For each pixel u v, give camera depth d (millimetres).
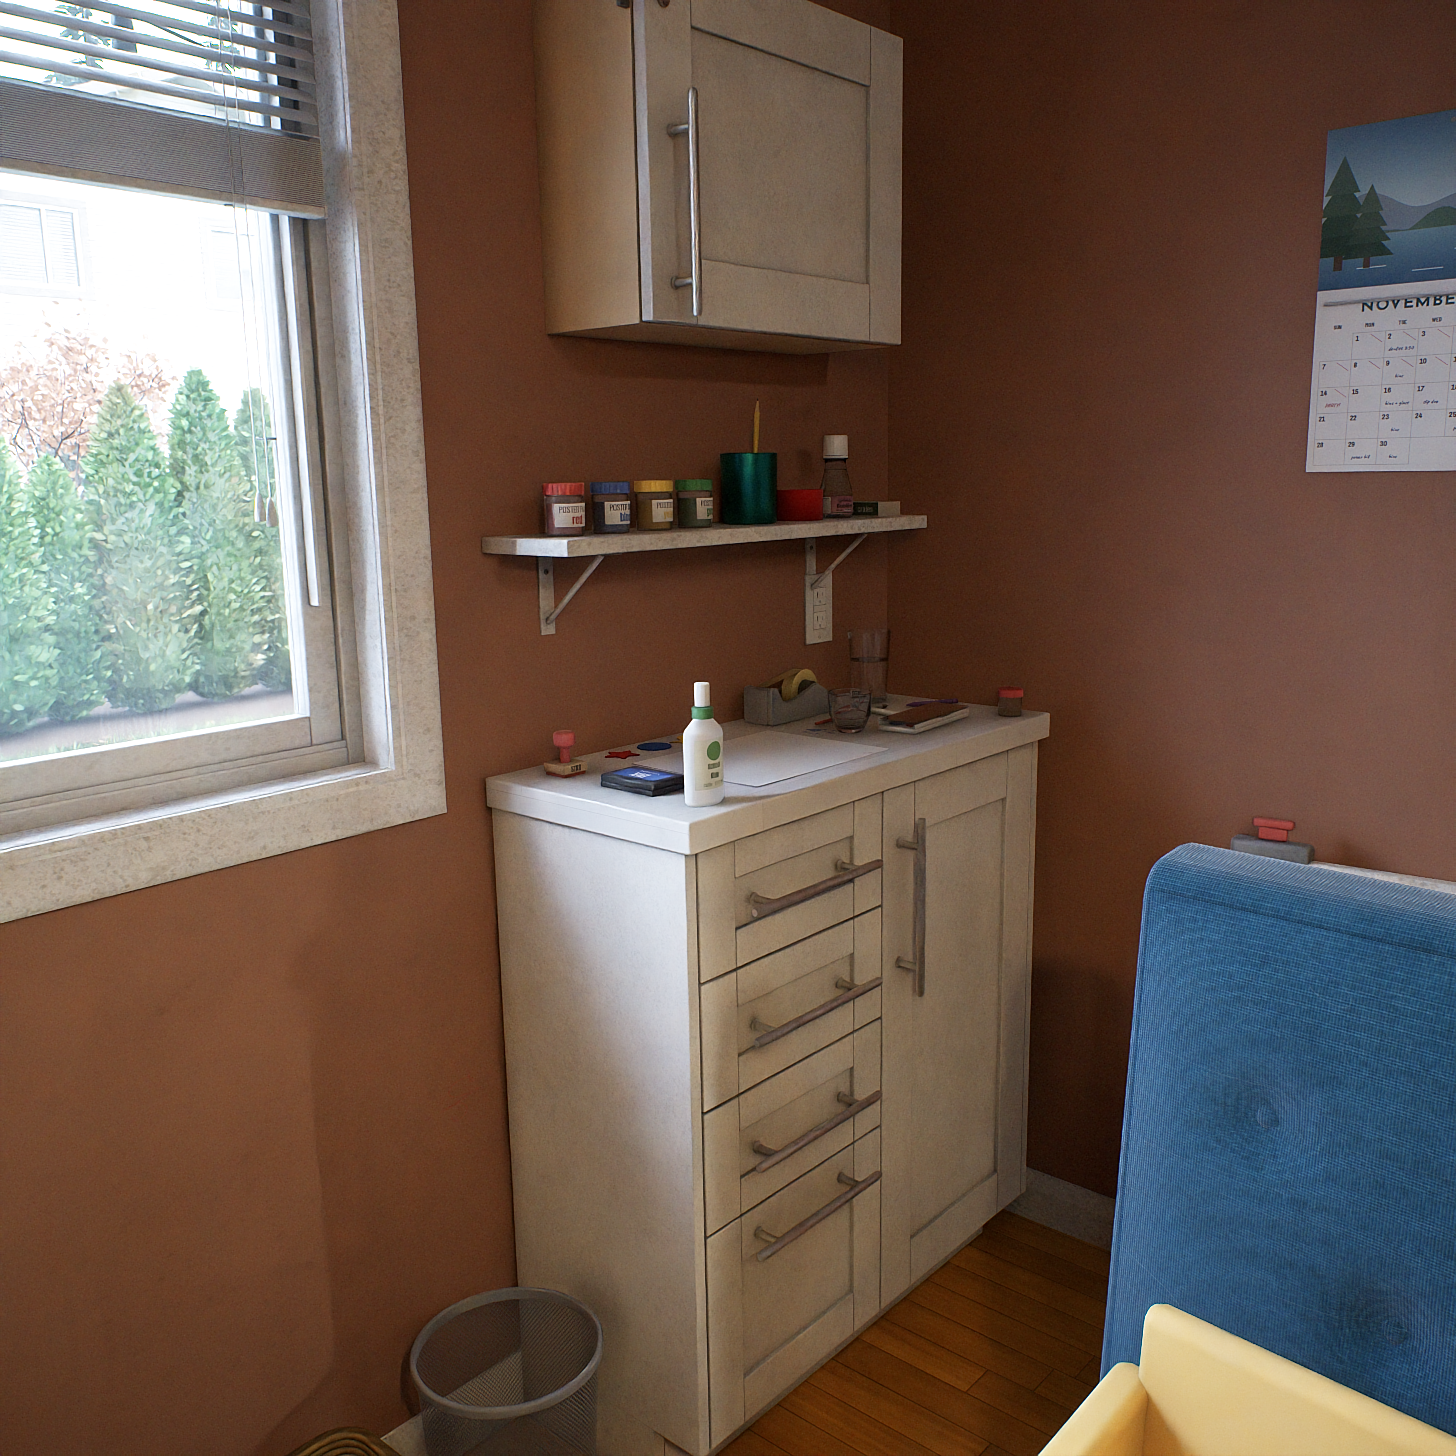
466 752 1669
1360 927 917
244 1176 1502
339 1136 1592
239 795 1456
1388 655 1794
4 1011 1284
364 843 1570
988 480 2154
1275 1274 950
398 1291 1686
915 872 1842
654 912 1515
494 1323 1818
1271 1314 954
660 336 1740
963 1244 2229
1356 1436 827
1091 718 2100
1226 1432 888
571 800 1569
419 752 1597
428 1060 1680
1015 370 2092
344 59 1429
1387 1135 888
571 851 1596
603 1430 1740
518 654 1713
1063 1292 2110
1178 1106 1002
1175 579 1974
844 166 1808
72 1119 1346
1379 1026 892
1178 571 1969
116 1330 1408
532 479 1697
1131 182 1924
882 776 1716
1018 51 2006
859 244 1852
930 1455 1769
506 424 1656
